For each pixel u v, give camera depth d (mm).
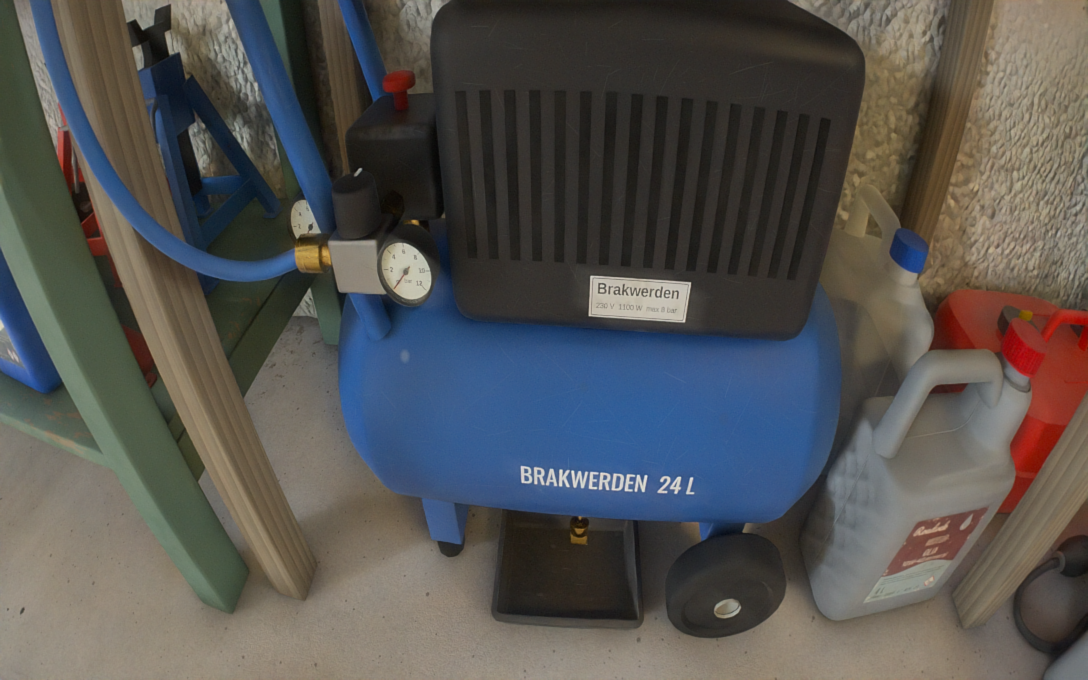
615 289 317
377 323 375
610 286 317
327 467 647
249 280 320
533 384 371
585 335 370
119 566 514
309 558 524
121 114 246
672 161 270
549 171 284
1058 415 411
